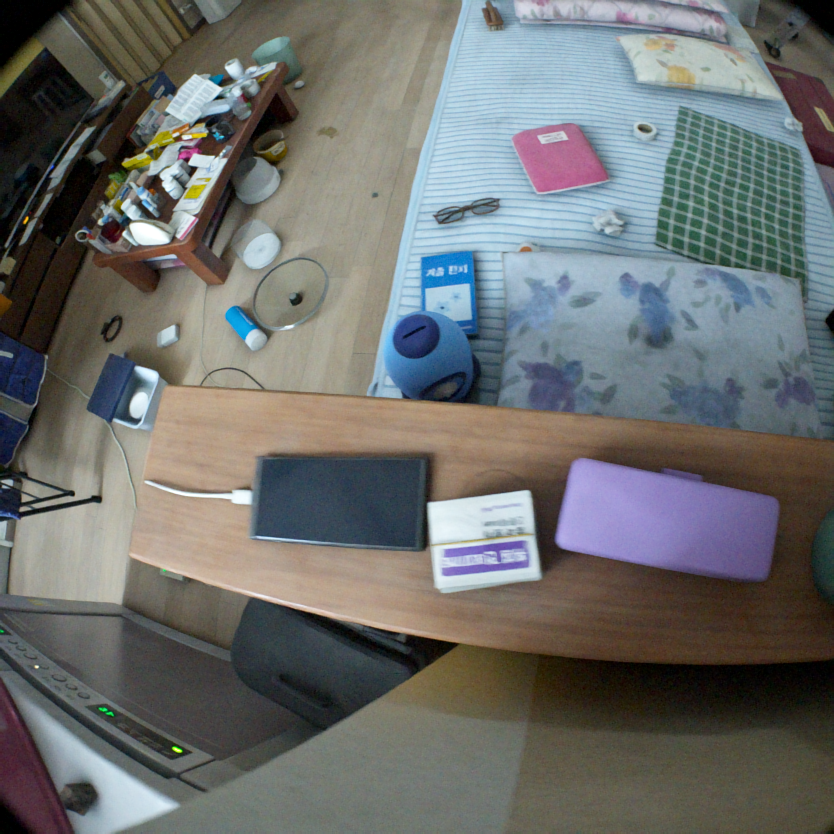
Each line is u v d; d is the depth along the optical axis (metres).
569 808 0.197
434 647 0.933
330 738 0.267
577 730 0.337
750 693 0.435
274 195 1.874
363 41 2.138
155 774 0.499
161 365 1.764
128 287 1.955
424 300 0.923
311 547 0.405
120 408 1.717
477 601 0.366
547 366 0.752
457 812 0.190
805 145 0.857
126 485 1.661
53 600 1.198
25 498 1.810
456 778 0.233
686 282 0.730
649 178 0.916
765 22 1.681
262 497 0.416
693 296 0.716
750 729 0.305
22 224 1.740
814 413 0.648
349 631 0.829
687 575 0.336
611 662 0.675
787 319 0.678
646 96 0.985
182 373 1.725
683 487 0.320
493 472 0.390
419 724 0.325
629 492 0.328
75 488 1.730
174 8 2.508
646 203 0.904
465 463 0.396
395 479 0.395
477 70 1.119
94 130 1.890
